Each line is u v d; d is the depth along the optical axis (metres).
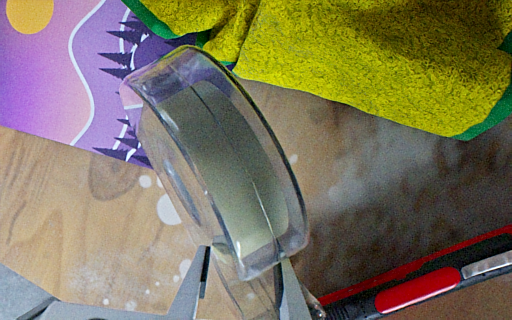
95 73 0.369
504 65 0.207
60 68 0.382
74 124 0.384
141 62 0.351
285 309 0.181
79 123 0.382
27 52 0.393
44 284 0.421
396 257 0.286
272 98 0.313
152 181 0.363
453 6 0.227
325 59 0.255
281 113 0.311
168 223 0.361
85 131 0.380
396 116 0.257
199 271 0.207
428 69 0.219
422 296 0.257
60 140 0.391
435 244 0.272
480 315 0.262
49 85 0.388
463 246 0.248
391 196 0.282
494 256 0.233
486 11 0.225
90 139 0.379
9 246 0.432
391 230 0.285
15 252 0.430
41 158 0.404
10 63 0.402
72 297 0.410
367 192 0.289
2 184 0.425
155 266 0.372
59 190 0.401
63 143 0.393
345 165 0.295
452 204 0.263
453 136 0.245
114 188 0.378
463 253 0.244
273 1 0.238
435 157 0.265
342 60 0.246
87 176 0.387
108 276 0.392
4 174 0.423
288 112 0.309
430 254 0.266
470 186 0.256
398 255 0.285
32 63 0.392
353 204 0.295
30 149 0.407
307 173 0.309
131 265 0.381
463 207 0.260
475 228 0.258
